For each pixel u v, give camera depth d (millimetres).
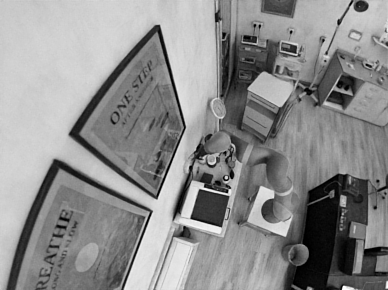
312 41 2255
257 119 2234
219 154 1750
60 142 361
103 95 440
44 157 323
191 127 1420
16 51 203
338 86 2310
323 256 1284
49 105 311
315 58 2483
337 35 1957
